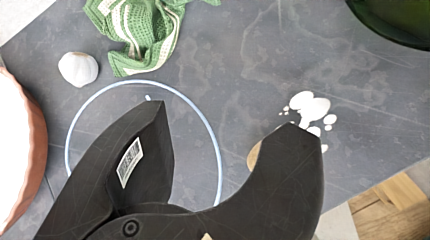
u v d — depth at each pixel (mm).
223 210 79
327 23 278
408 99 243
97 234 78
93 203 87
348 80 261
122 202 110
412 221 866
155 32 328
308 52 279
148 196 142
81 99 359
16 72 408
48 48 397
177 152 301
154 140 134
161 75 328
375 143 244
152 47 304
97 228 81
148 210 96
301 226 73
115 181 103
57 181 344
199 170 290
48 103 375
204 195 283
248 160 246
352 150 248
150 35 303
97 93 348
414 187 807
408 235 862
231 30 311
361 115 252
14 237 348
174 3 312
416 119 238
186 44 326
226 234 73
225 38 311
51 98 376
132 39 308
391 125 243
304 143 107
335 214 921
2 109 352
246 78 294
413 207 872
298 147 104
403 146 237
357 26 269
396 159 237
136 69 312
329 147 255
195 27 326
